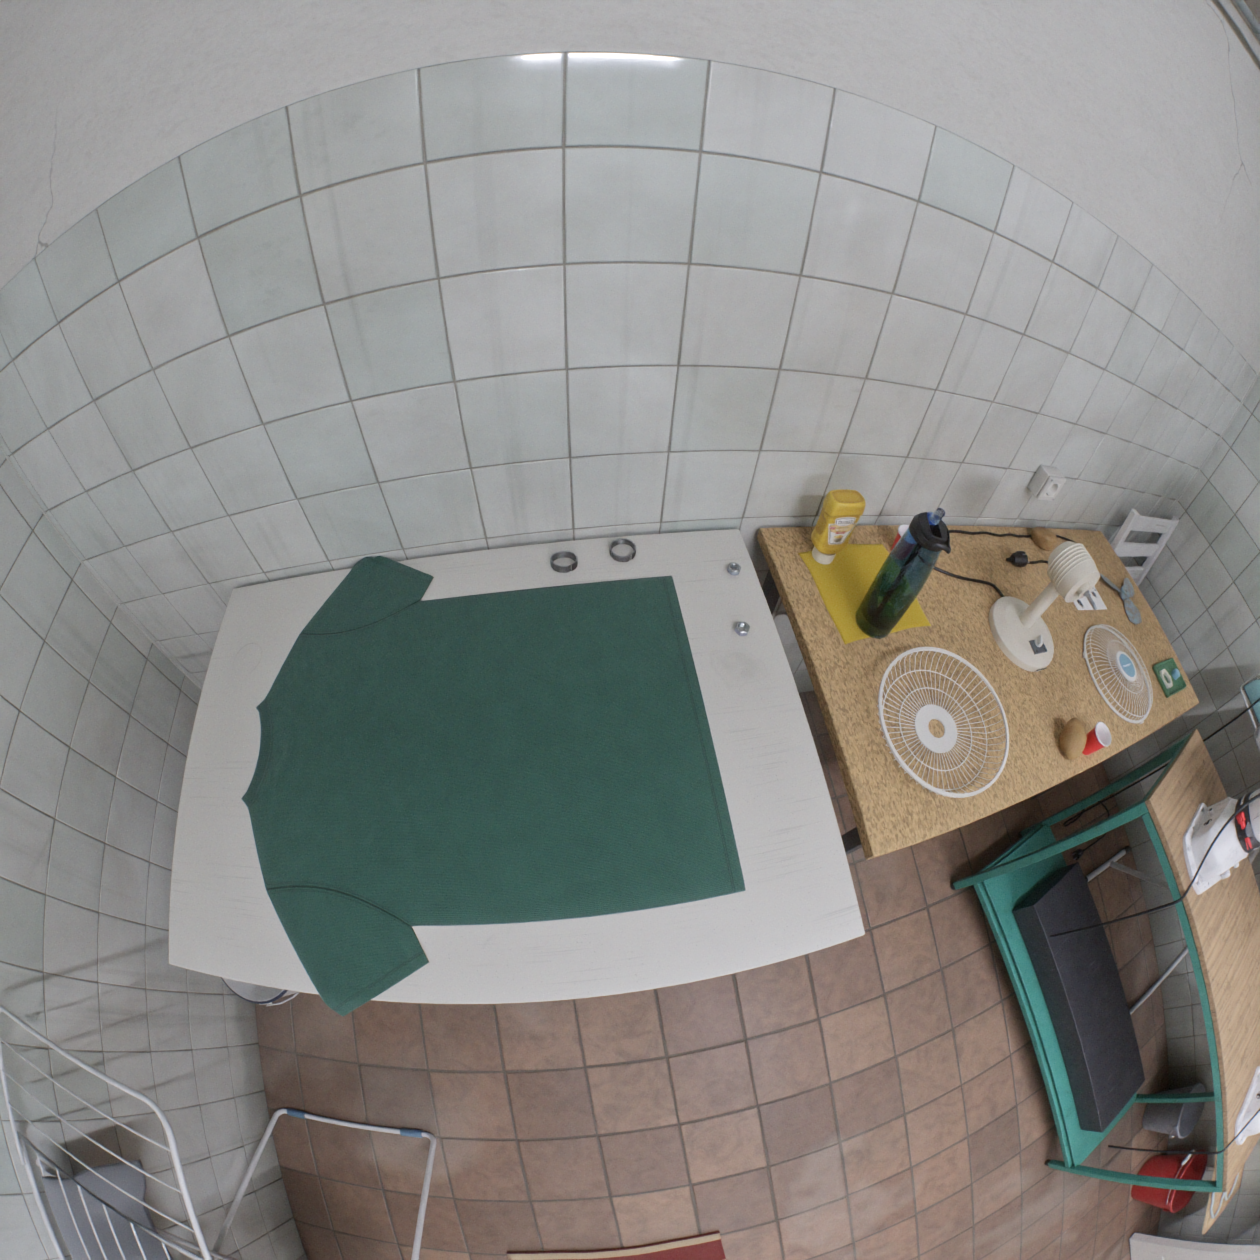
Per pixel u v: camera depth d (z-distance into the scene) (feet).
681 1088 3.076
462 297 1.676
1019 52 0.613
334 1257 1.498
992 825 4.377
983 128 1.025
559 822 2.019
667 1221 2.268
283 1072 2.689
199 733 2.078
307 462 2.130
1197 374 1.915
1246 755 2.431
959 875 4.101
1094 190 1.091
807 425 2.476
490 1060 3.134
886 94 1.000
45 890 1.280
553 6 0.723
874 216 1.499
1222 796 1.861
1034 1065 2.773
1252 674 2.419
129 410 1.491
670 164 1.329
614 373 2.111
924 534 2.016
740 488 2.807
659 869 1.928
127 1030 1.448
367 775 2.061
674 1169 2.606
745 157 1.312
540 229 1.500
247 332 1.485
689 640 2.564
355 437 2.098
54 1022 0.878
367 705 2.253
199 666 3.246
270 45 0.522
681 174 1.367
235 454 1.948
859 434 2.549
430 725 2.223
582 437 2.381
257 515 2.293
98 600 2.229
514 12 0.722
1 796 1.128
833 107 1.093
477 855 1.914
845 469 2.762
